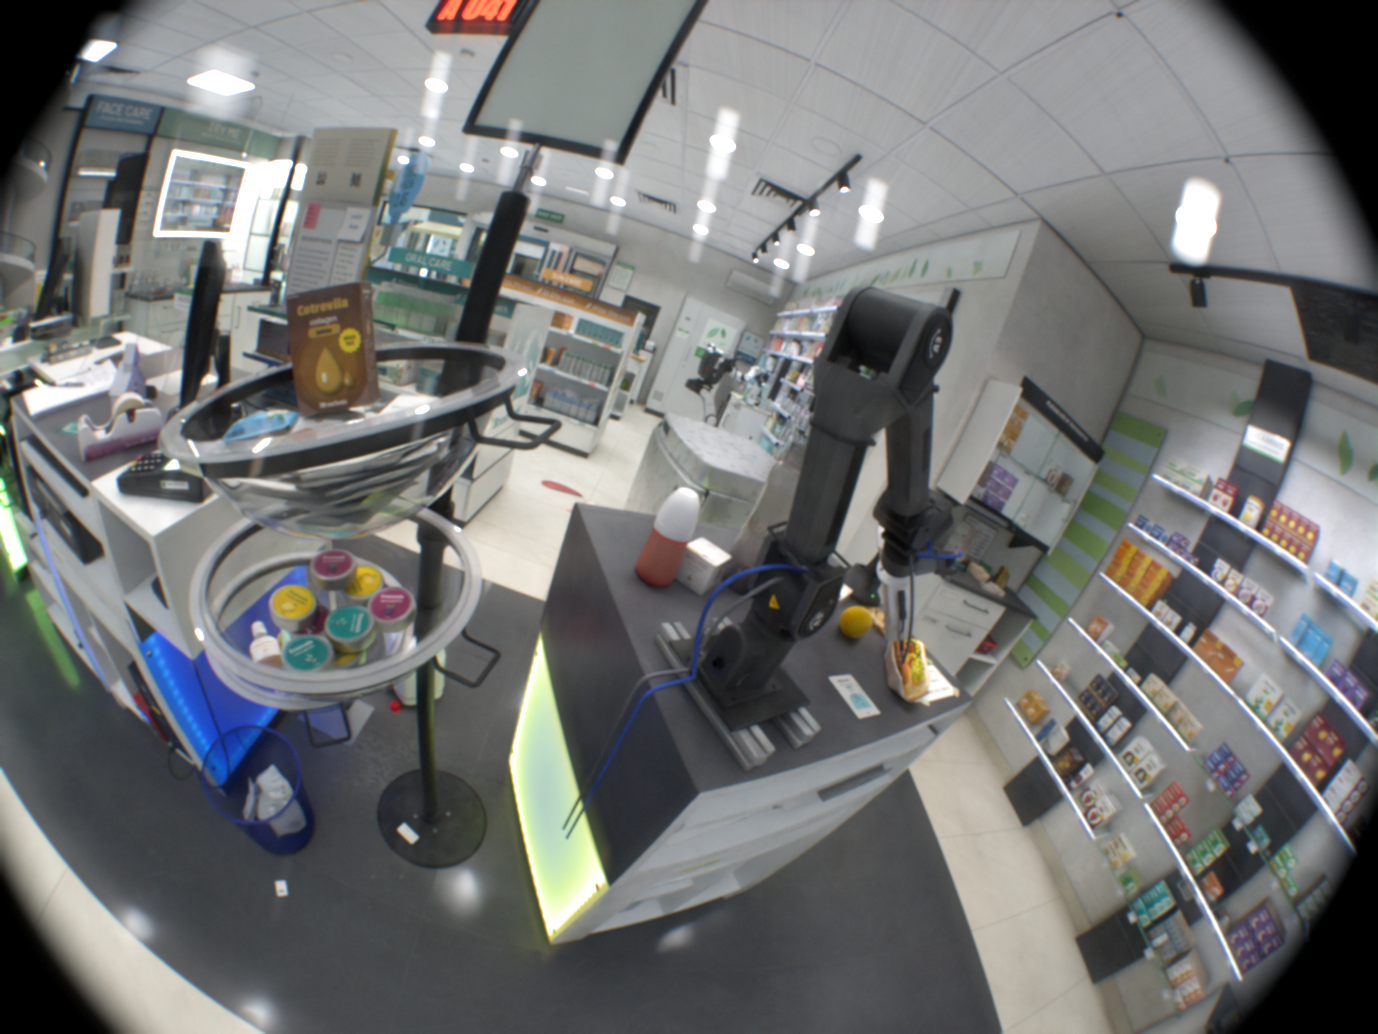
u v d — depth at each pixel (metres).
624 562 0.703
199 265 0.299
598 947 0.813
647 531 0.831
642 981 0.752
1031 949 0.882
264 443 0.272
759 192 3.158
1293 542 0.552
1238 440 0.953
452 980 0.589
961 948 0.932
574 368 3.644
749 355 6.892
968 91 0.919
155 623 0.353
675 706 0.470
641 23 0.289
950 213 1.988
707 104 1.925
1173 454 1.390
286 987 0.347
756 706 0.463
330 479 0.266
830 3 0.781
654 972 0.785
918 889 1.192
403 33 1.246
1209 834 0.550
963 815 1.611
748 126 2.058
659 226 5.904
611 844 0.518
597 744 0.597
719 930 0.950
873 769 0.634
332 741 0.378
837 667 0.656
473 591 1.904
